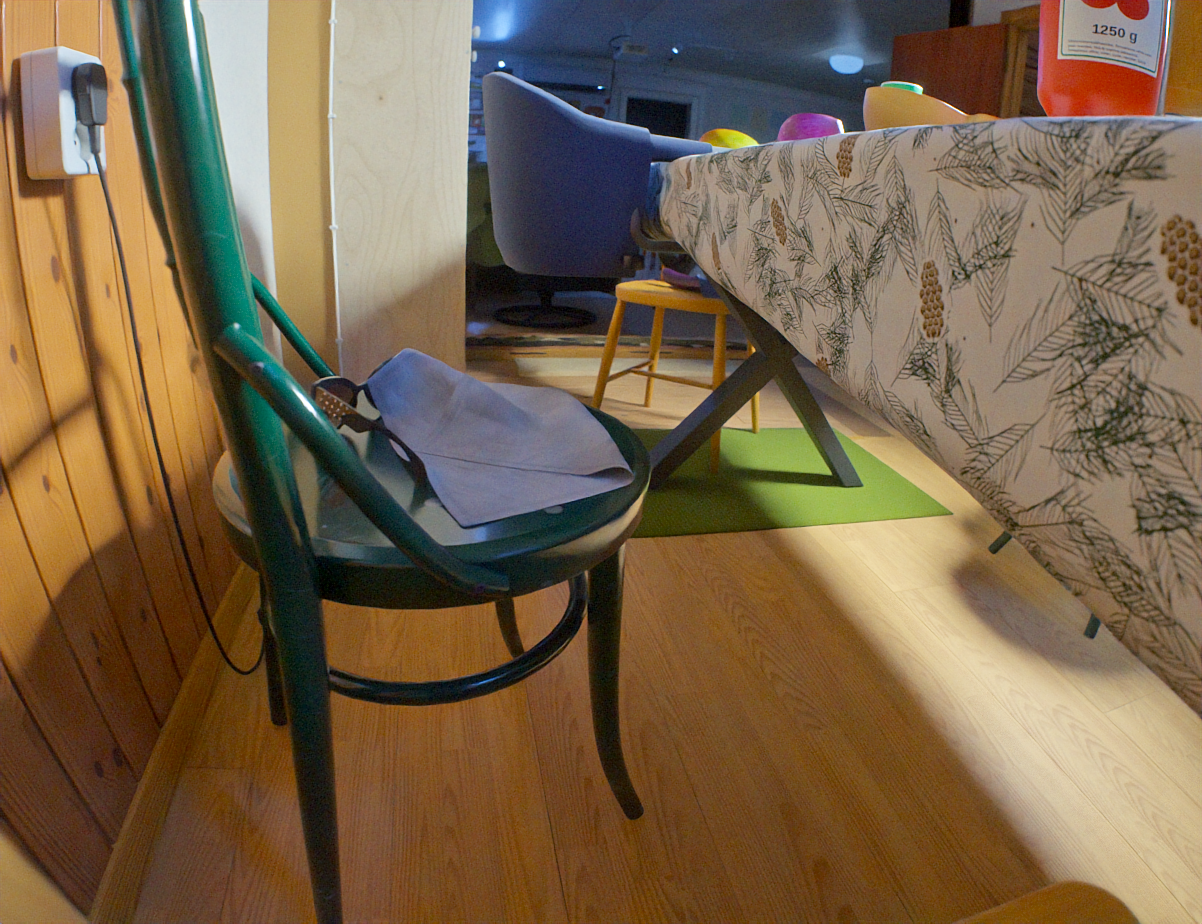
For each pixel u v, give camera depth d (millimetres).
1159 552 195
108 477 591
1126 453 211
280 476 328
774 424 2073
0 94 360
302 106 1132
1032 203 249
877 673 954
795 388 1460
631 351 2703
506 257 971
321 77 1115
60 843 418
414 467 499
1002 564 1283
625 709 877
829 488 1610
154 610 682
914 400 366
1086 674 926
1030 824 659
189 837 602
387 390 624
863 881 612
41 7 377
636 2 3967
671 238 941
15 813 368
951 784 735
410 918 561
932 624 1077
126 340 630
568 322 3309
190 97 224
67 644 494
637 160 822
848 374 451
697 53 5318
